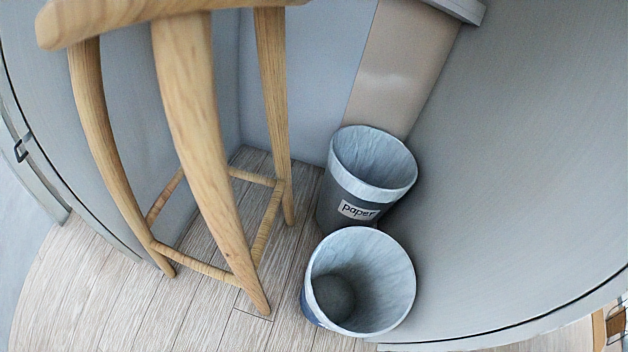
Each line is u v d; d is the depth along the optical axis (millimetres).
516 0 151
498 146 216
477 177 252
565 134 104
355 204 436
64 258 288
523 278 119
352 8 401
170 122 104
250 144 792
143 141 302
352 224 501
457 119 341
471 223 238
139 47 216
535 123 150
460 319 178
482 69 268
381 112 580
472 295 181
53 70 87
